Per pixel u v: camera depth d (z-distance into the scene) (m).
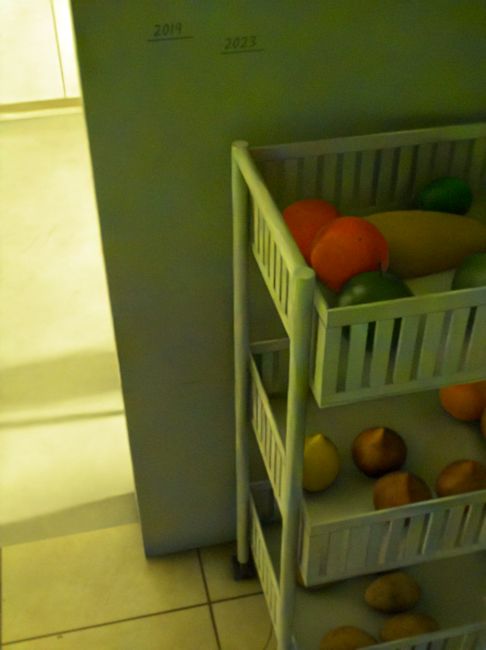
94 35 0.816
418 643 1.044
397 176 0.949
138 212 0.954
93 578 1.335
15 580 1.332
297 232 0.844
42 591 1.316
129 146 0.899
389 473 0.964
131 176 0.923
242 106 0.900
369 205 0.962
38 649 1.236
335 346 0.681
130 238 0.973
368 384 0.724
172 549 1.369
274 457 0.971
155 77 0.857
